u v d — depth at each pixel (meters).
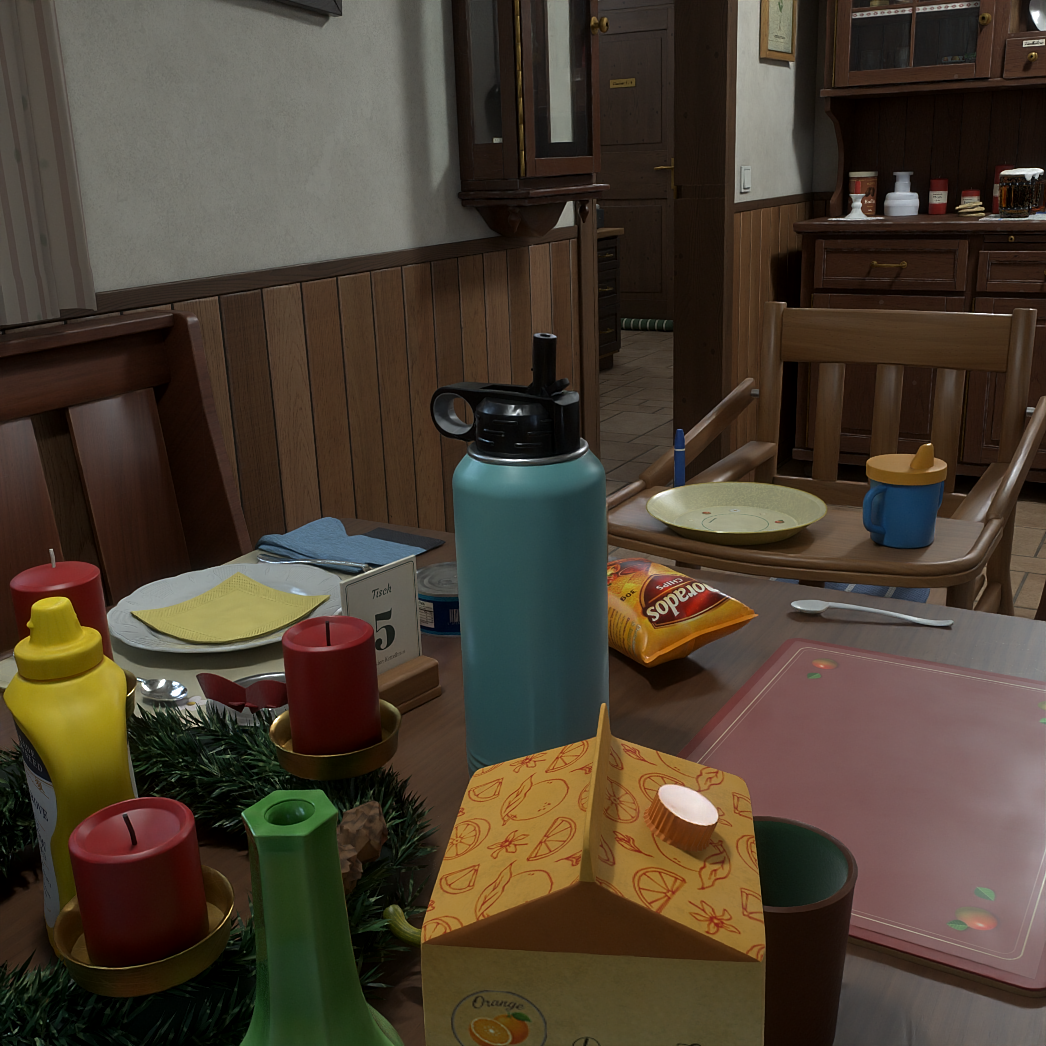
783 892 0.553
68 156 1.453
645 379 6.193
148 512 1.688
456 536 0.698
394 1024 0.555
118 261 1.671
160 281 1.742
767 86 3.851
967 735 0.794
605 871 0.300
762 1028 0.296
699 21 3.497
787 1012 0.501
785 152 4.083
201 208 1.794
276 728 0.656
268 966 0.406
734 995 0.293
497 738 0.708
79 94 1.582
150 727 0.728
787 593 1.075
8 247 1.417
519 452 0.664
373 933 0.570
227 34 1.797
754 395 1.694
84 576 0.679
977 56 3.670
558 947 0.295
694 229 3.682
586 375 2.941
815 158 4.357
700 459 3.890
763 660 0.936
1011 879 0.637
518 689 0.692
